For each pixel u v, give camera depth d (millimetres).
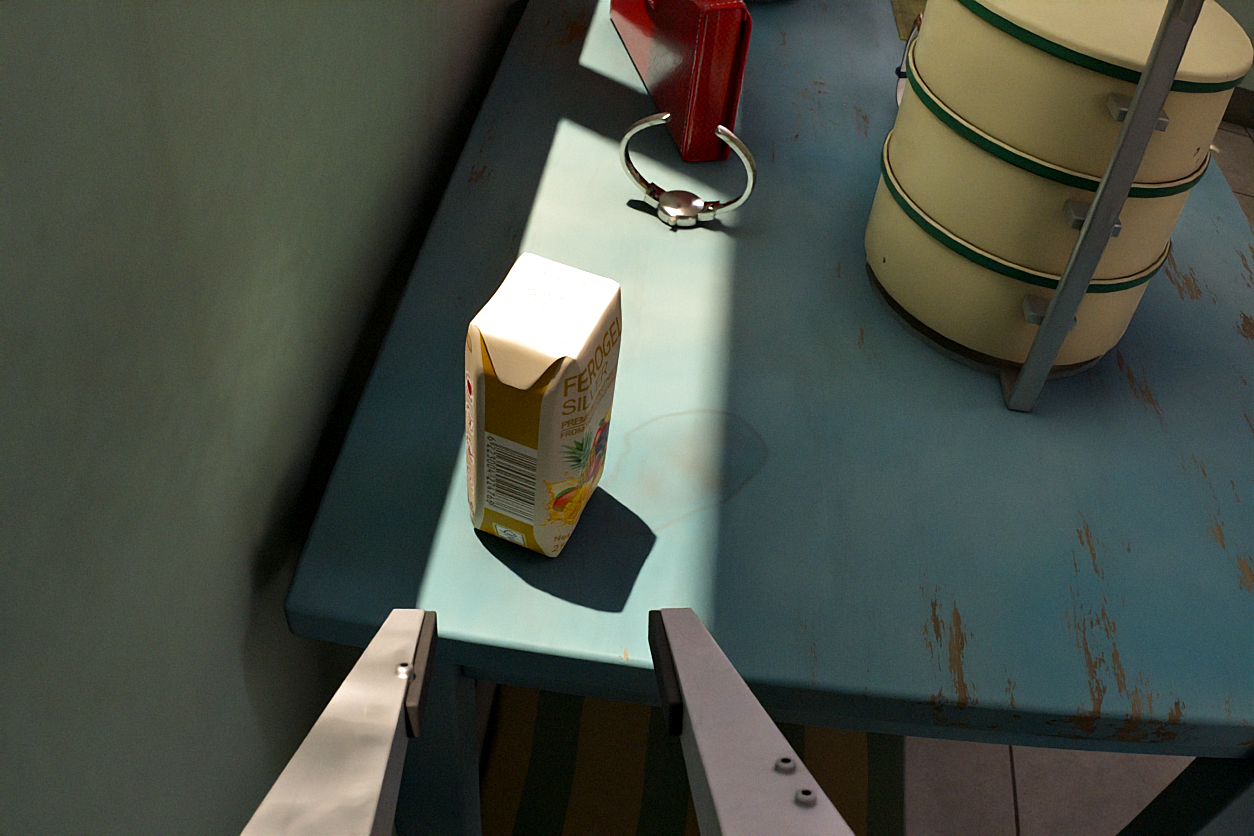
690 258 521
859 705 369
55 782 244
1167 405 482
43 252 216
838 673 367
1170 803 517
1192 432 470
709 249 528
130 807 293
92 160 231
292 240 385
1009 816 1091
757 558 399
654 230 535
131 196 254
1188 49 372
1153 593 402
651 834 1049
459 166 560
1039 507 429
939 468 439
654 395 454
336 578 376
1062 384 484
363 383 521
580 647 366
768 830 119
